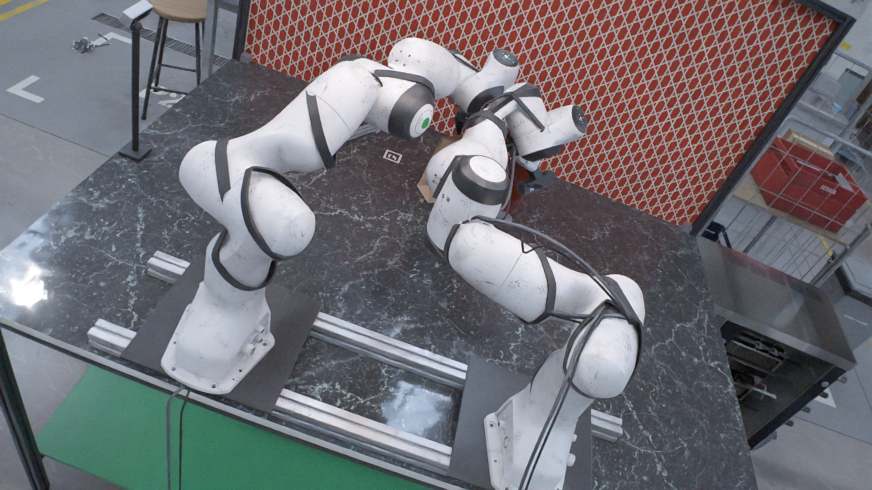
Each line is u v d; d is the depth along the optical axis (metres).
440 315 1.414
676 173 1.987
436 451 1.102
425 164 1.876
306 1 1.854
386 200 1.676
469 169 0.982
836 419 3.007
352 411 1.148
